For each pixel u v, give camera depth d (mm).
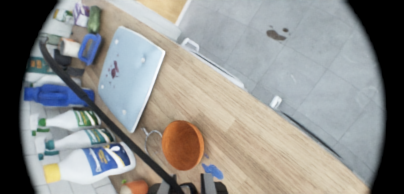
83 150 449
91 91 697
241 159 355
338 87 933
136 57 481
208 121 396
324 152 271
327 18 936
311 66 1012
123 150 540
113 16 622
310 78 1019
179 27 1586
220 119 379
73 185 547
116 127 66
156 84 489
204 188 77
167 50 462
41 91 557
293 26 1056
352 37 864
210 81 390
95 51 649
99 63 683
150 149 512
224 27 1332
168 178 68
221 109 377
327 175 268
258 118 333
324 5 936
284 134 308
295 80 1070
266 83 1173
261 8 1164
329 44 945
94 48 639
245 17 1234
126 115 518
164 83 471
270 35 1142
